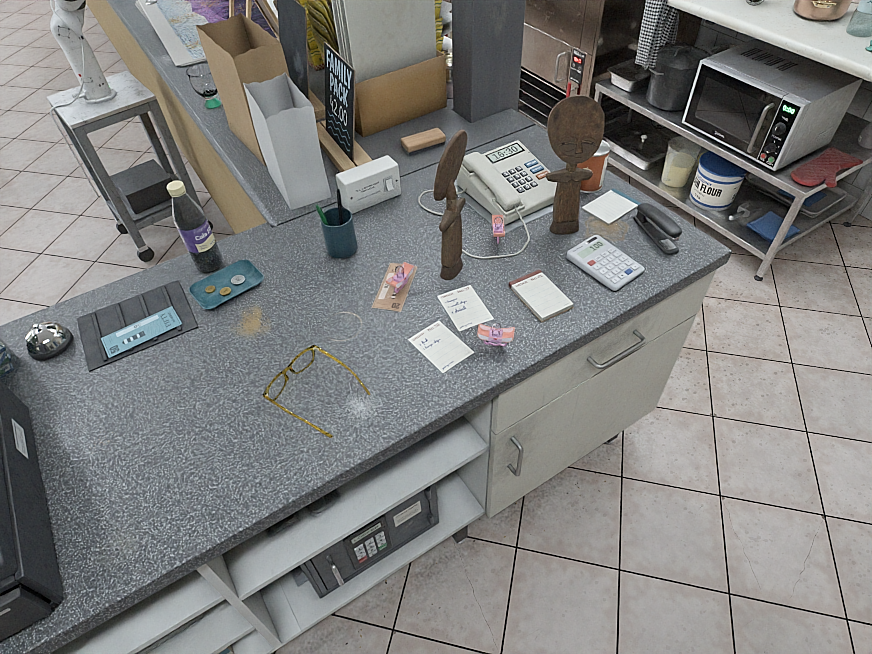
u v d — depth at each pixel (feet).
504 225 4.555
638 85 8.736
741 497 5.986
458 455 4.301
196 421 3.455
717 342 7.366
